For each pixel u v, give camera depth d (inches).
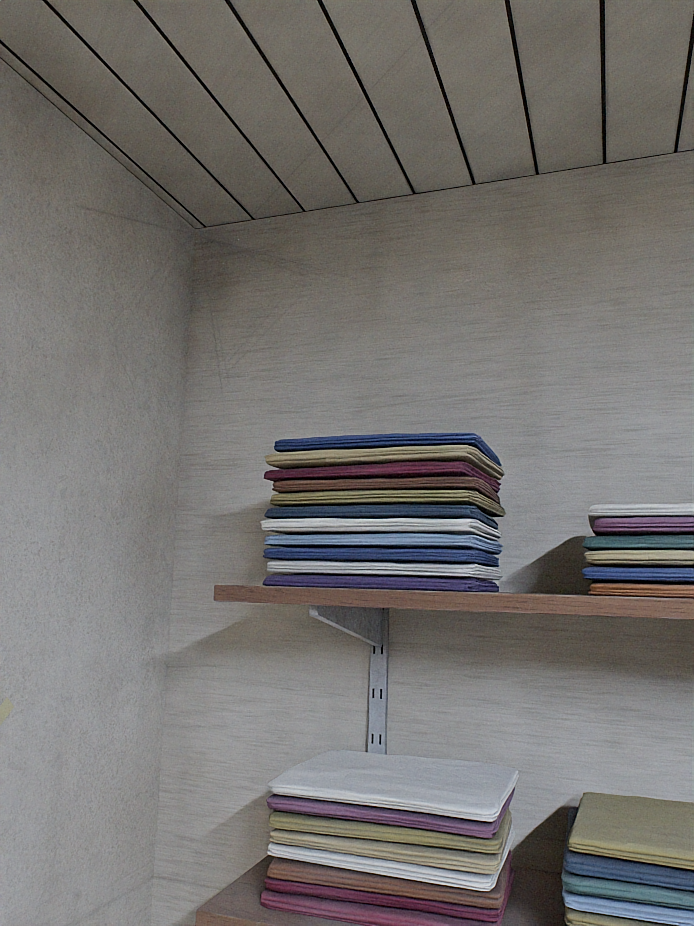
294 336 48.79
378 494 34.24
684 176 41.84
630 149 41.93
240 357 49.96
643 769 37.72
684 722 37.44
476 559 33.82
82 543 40.66
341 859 32.24
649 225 42.07
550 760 39.28
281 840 33.17
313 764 36.81
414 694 42.30
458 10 32.21
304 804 33.07
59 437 39.19
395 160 43.71
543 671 40.13
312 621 45.13
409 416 45.14
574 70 35.70
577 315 42.64
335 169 44.90
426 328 45.69
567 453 41.57
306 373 48.04
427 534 33.27
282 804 33.39
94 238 42.38
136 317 45.98
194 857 45.26
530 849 38.91
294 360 48.50
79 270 41.08
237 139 42.03
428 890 30.91
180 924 44.87
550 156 42.81
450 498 32.84
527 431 42.53
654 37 33.45
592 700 39.06
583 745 38.86
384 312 46.85
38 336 37.95
